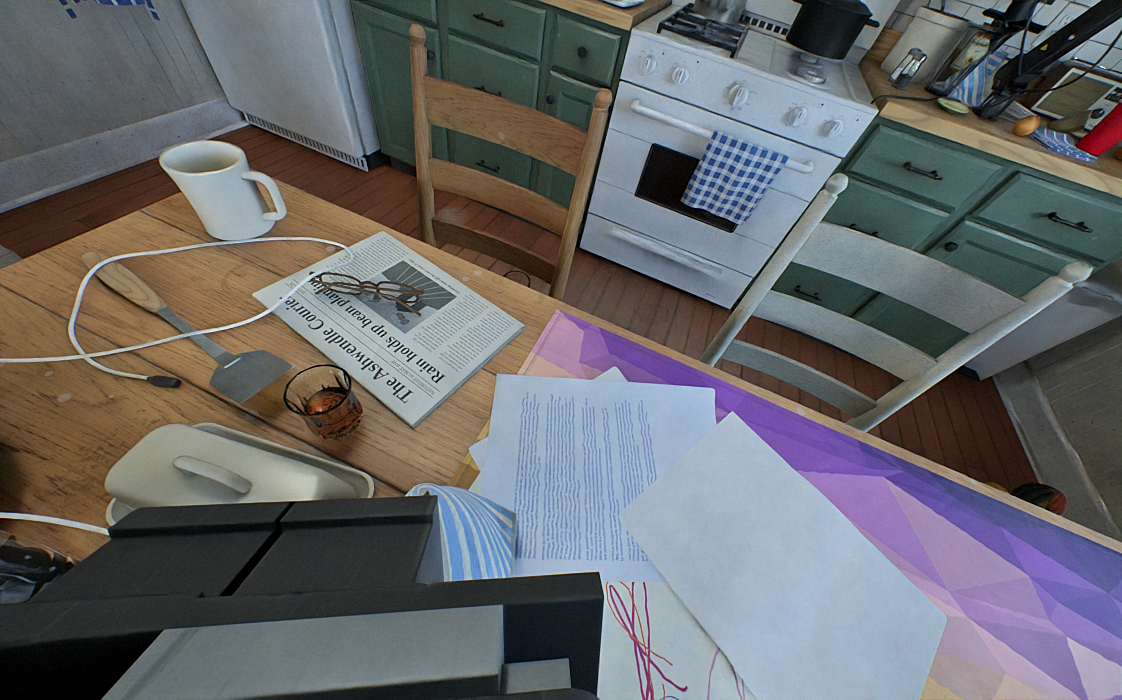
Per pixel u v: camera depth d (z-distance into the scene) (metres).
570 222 0.723
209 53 1.722
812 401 1.537
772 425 0.491
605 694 0.299
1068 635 0.394
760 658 0.330
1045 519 0.479
